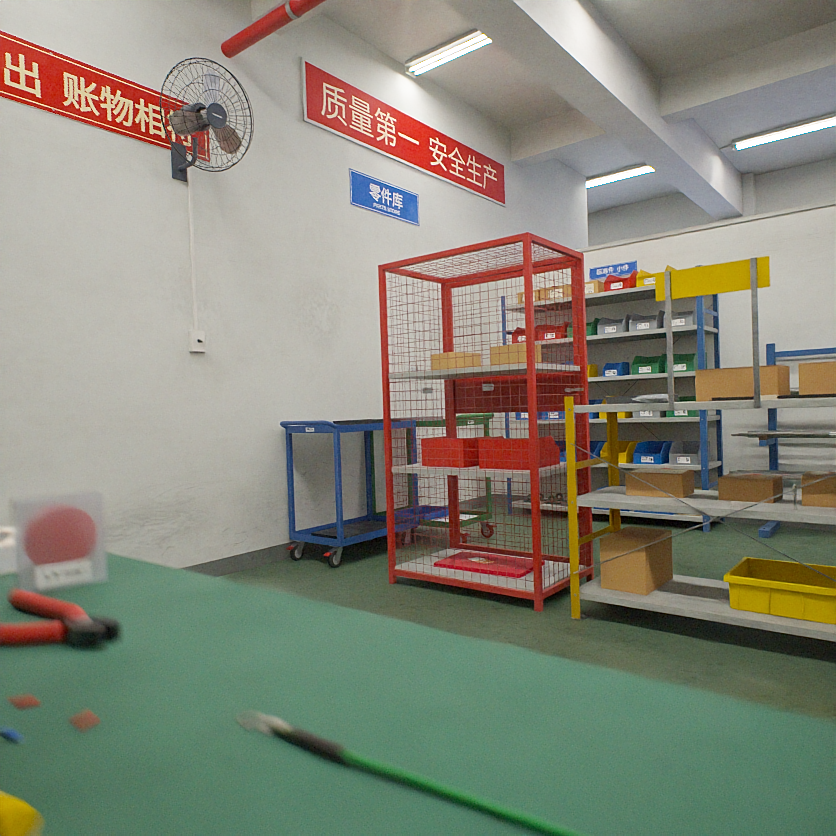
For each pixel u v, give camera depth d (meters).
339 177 4.548
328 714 0.291
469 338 5.796
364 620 0.418
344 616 0.428
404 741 0.265
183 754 0.261
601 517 5.177
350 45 4.661
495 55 5.044
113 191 3.279
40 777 0.248
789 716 0.275
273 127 4.094
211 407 3.702
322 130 4.428
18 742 0.275
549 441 3.022
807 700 1.968
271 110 4.084
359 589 3.349
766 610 2.398
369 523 4.402
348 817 0.217
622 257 5.227
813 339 4.419
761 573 2.701
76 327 3.123
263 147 4.029
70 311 3.103
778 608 2.373
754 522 4.678
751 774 0.233
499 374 3.399
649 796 0.223
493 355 3.250
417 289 5.218
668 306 2.487
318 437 4.344
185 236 3.593
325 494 4.384
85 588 0.521
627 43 4.938
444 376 3.410
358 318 4.671
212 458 3.700
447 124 5.593
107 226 3.251
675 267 4.972
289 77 4.206
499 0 3.561
